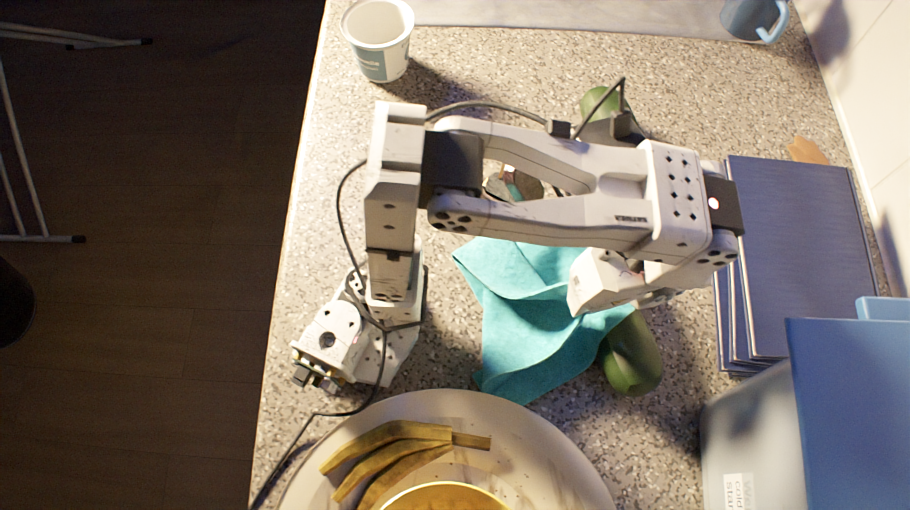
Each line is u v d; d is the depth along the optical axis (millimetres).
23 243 1498
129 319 1410
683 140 548
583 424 438
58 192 1568
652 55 594
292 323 471
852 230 461
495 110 561
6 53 1814
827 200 473
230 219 1530
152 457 1269
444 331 469
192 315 1416
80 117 1682
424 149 245
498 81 576
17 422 1290
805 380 282
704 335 467
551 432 409
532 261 468
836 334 293
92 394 1327
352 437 408
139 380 1345
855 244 455
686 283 298
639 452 429
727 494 365
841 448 267
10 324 1302
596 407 443
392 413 415
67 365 1356
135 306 1424
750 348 427
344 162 535
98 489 1233
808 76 588
